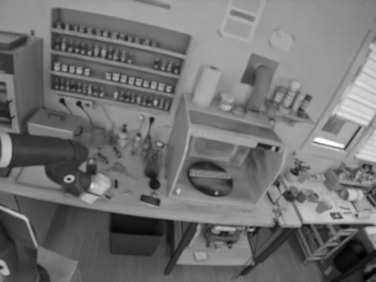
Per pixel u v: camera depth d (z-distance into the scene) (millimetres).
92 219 1948
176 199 1321
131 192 1252
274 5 1195
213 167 1593
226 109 1375
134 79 1364
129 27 1214
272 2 1184
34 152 551
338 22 1256
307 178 2042
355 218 1756
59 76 1337
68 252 1635
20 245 619
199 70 1412
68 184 798
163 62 1311
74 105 1431
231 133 1193
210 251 1749
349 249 2044
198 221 1264
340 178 1925
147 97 1486
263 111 1614
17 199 1116
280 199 1551
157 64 1318
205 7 1189
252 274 1929
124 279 1611
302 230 2313
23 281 642
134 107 1440
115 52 1256
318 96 1581
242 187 1548
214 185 1448
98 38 1166
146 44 1231
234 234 1697
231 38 1304
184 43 1298
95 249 1734
